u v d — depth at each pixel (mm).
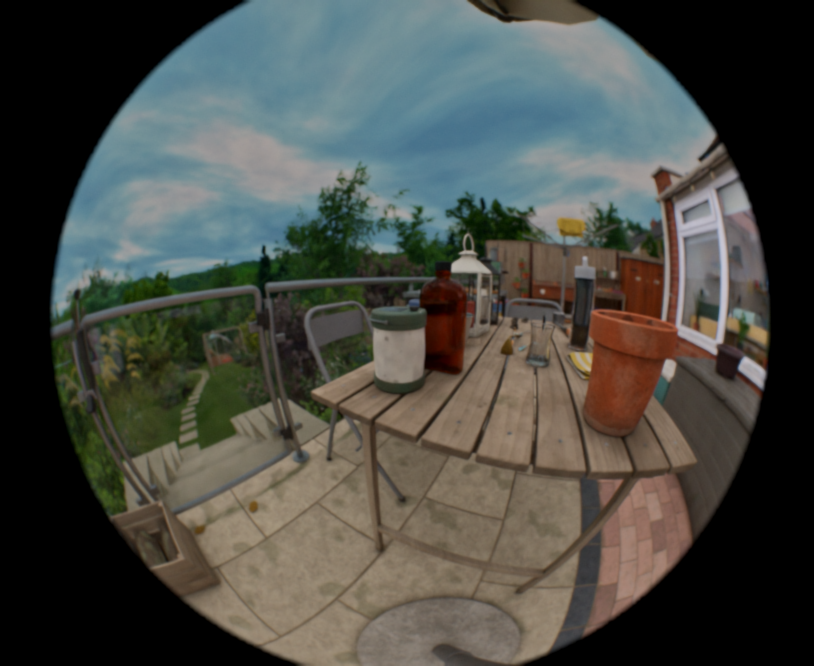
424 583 361
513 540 492
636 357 157
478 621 158
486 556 448
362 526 607
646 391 151
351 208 10409
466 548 499
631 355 162
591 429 210
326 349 5935
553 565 218
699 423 304
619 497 173
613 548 237
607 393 192
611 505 180
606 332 191
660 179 944
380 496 774
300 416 1369
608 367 193
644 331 143
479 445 245
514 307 1379
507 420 266
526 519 577
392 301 19327
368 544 525
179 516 285
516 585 287
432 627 157
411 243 19816
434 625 165
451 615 200
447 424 268
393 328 325
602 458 155
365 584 346
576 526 447
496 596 262
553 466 170
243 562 275
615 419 179
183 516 302
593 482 639
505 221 9057
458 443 230
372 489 439
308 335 801
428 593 318
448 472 921
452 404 316
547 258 4248
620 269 3371
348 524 610
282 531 497
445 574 394
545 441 211
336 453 1034
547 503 626
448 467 955
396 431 260
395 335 329
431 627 157
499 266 1665
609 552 232
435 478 890
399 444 1140
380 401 325
